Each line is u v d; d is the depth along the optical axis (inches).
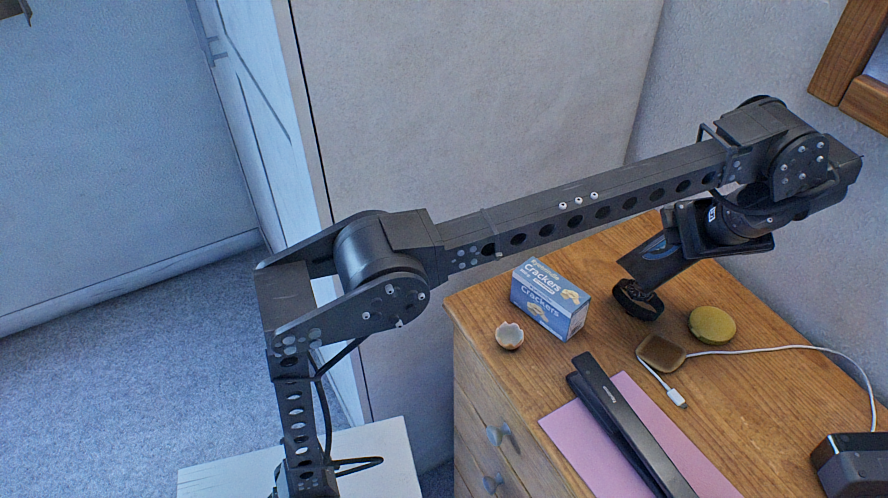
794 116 22.16
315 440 25.03
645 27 36.72
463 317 36.60
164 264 81.72
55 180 68.09
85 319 78.74
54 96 62.52
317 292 49.55
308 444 25.06
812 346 34.62
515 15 31.57
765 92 33.08
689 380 33.37
